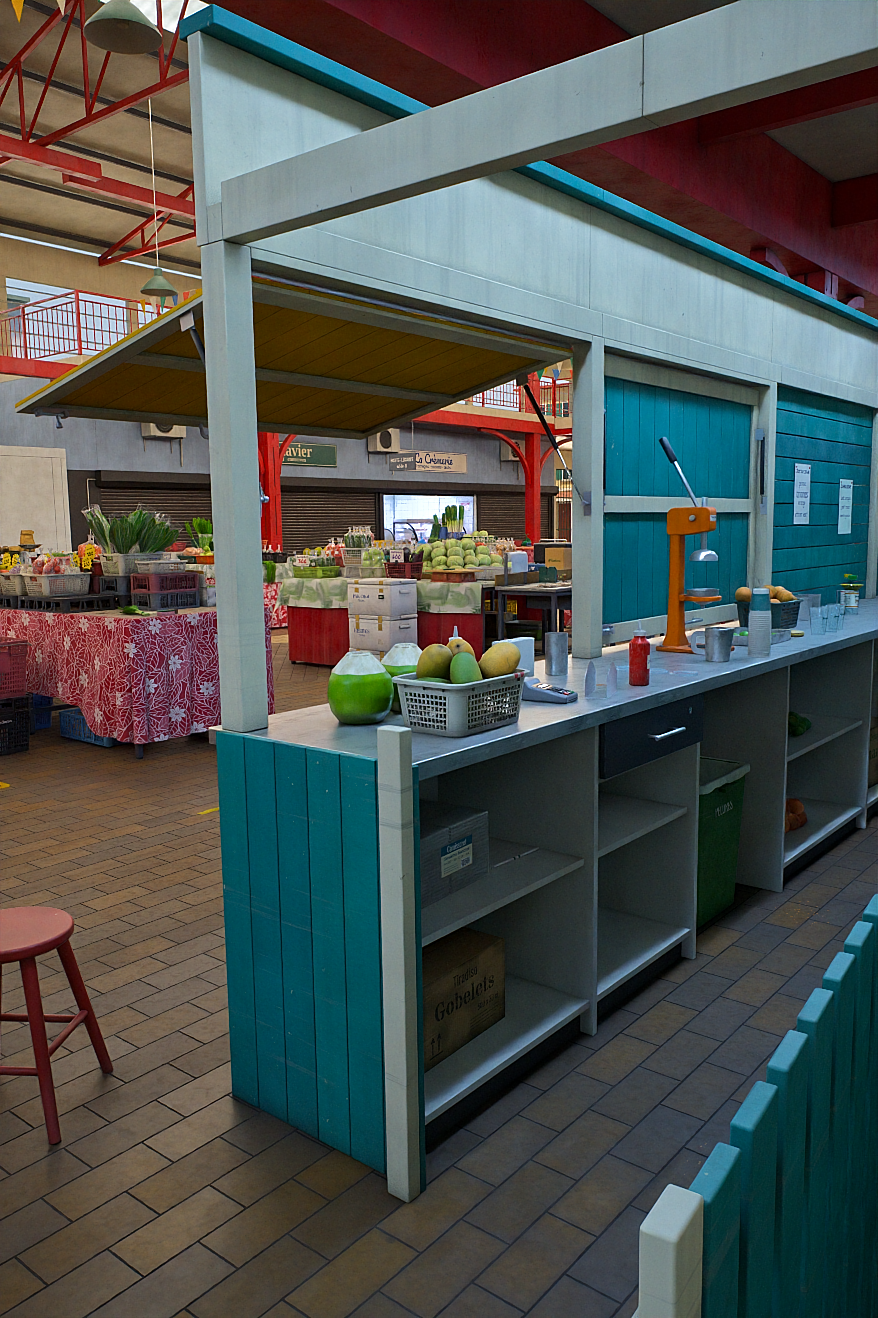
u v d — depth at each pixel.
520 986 2.874
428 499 28.508
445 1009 2.473
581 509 3.521
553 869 2.655
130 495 19.237
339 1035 2.248
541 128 1.696
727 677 3.214
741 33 1.472
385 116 2.653
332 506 23.353
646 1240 0.605
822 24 1.402
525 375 3.559
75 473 18.236
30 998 2.347
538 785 2.812
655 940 3.175
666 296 3.900
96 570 7.058
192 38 2.210
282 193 2.092
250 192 2.151
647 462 3.910
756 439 4.646
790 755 3.897
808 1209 0.918
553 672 3.200
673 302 3.947
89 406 3.111
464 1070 2.437
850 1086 1.073
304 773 2.222
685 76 1.531
